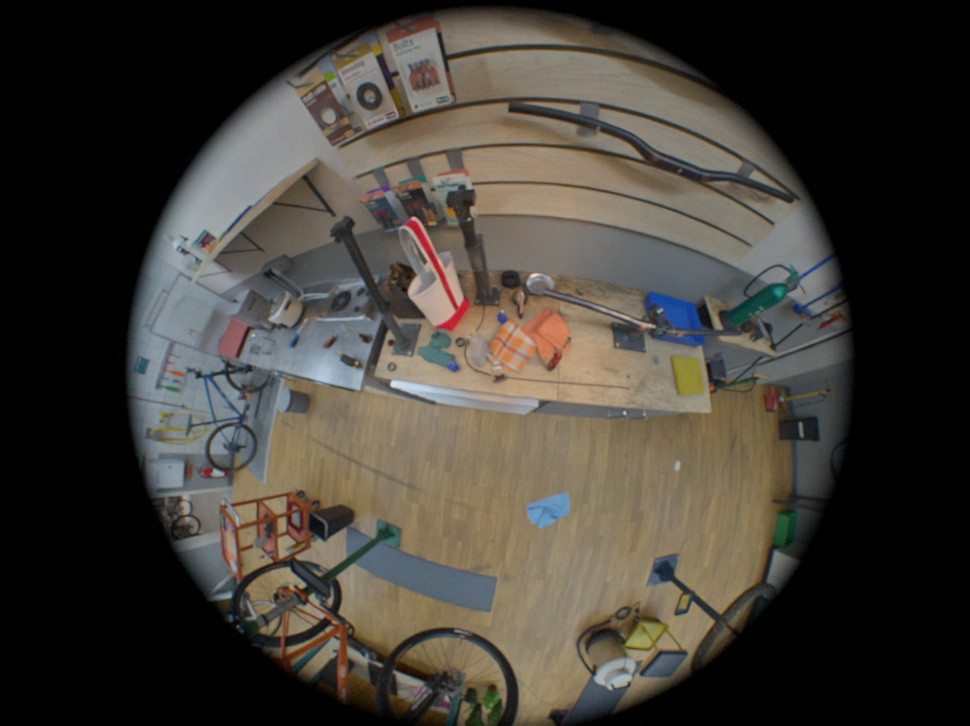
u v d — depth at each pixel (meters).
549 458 1.313
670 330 0.408
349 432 1.525
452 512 1.257
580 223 0.478
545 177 0.355
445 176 0.327
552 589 0.974
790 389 0.957
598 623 0.788
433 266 0.432
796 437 0.707
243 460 1.552
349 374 0.673
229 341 0.944
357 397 1.620
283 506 1.330
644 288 0.658
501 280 0.699
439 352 0.664
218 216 0.301
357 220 0.520
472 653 0.782
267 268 0.650
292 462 1.484
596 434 1.320
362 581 1.070
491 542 1.158
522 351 0.628
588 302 0.441
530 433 1.383
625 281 0.658
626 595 0.848
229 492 1.409
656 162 0.204
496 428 1.420
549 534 1.135
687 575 0.781
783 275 0.269
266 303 0.784
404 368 0.664
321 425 1.577
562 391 0.583
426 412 1.511
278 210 0.397
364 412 1.568
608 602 0.854
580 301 0.443
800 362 0.662
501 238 0.596
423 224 0.477
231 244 0.468
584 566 1.009
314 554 1.154
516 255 0.664
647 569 0.899
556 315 0.622
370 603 0.987
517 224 0.531
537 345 0.626
